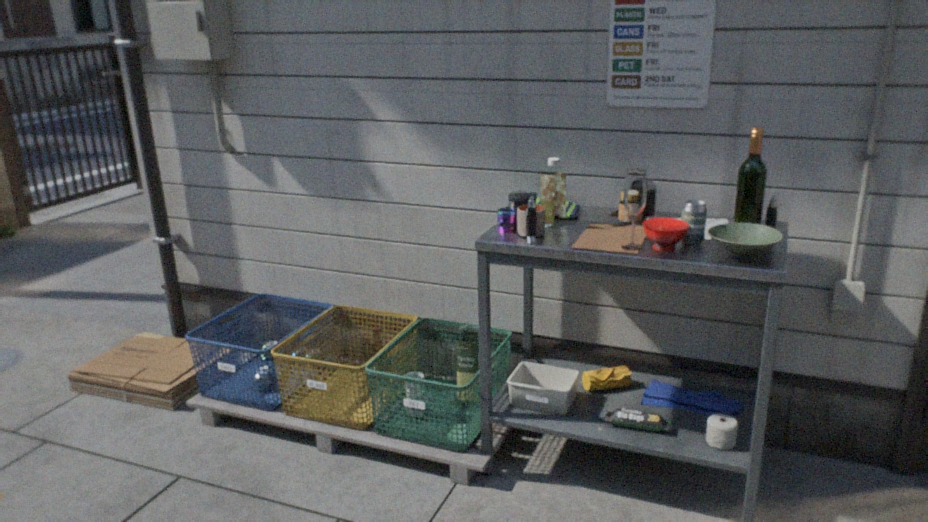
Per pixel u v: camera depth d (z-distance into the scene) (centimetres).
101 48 571.5
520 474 240.0
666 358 254.3
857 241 217.1
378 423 255.0
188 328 339.8
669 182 234.5
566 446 254.2
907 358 224.6
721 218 226.7
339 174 280.5
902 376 226.8
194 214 314.8
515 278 266.4
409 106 260.2
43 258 458.3
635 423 220.9
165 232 315.3
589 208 241.0
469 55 245.8
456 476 235.2
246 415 262.8
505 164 253.5
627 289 251.4
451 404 265.1
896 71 201.7
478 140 254.5
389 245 282.4
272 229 301.7
